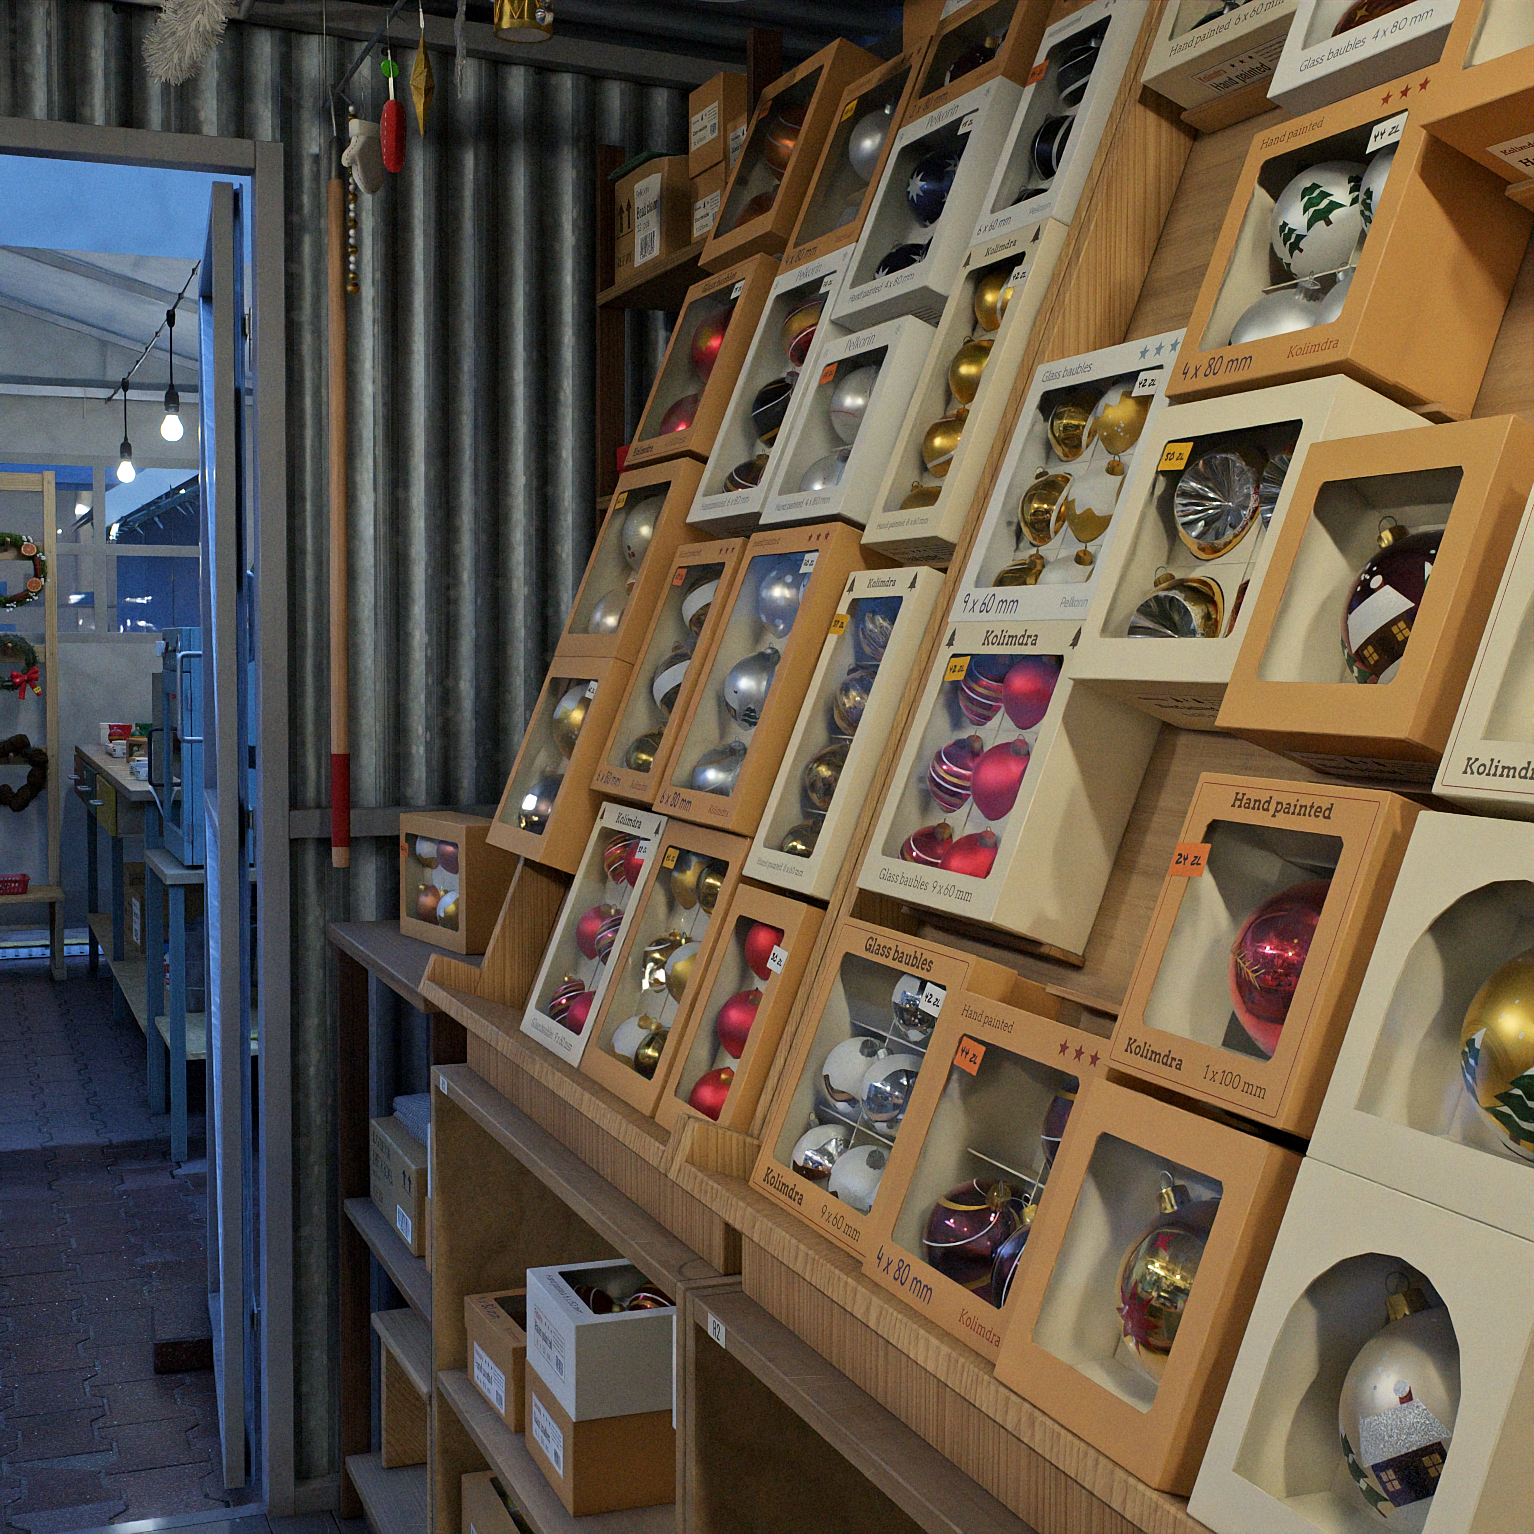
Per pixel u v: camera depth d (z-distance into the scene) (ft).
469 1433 7.162
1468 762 2.964
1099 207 5.185
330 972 9.870
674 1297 5.062
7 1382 11.553
